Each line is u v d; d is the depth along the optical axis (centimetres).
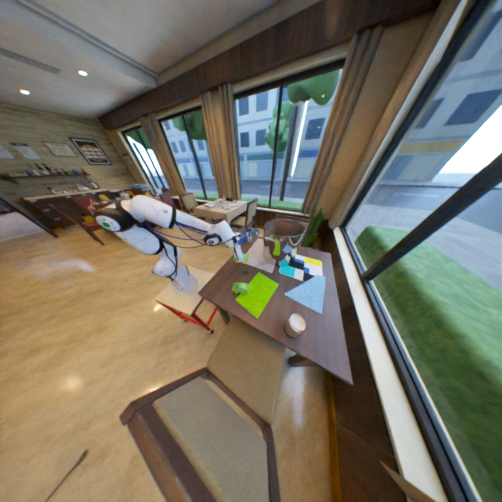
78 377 87.9
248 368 61.0
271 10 115.6
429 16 88.1
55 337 109.3
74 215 314.6
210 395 44.3
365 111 125.7
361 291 85.9
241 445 32.6
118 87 198.1
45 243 253.5
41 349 102.1
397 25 94.8
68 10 113.9
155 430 25.0
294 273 79.3
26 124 254.4
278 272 80.7
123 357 96.9
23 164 262.5
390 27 96.3
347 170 159.7
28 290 153.4
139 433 24.1
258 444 36.3
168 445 23.9
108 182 382.0
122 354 98.5
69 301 139.4
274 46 121.7
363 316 71.7
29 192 276.5
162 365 92.6
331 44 109.9
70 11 114.7
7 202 216.7
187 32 135.1
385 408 44.4
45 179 289.2
